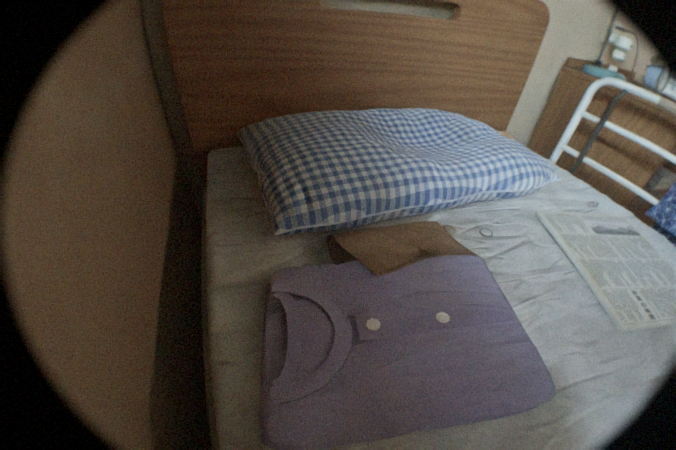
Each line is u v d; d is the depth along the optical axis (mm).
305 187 404
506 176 514
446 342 285
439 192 465
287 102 674
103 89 331
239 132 606
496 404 244
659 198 846
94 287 257
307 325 288
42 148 204
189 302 590
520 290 408
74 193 250
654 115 655
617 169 782
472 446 250
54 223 212
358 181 424
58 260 209
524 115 1013
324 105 707
